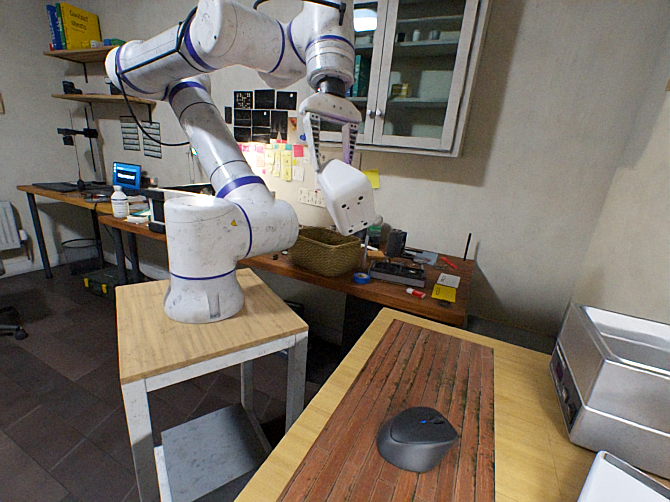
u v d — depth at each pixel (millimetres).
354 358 521
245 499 299
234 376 1651
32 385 1475
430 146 1293
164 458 1036
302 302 2057
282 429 1367
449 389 469
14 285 2367
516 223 1399
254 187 866
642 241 896
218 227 716
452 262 1437
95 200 1967
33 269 2625
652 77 1081
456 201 1485
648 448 353
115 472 1132
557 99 1228
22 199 2478
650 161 958
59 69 2513
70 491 1059
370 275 1163
